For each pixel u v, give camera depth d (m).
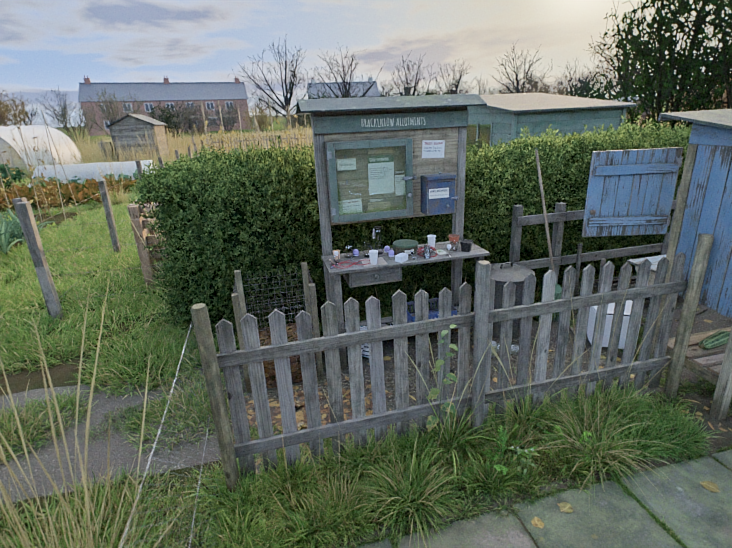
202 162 3.944
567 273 2.501
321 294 4.016
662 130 5.115
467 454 2.459
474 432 2.572
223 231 3.624
